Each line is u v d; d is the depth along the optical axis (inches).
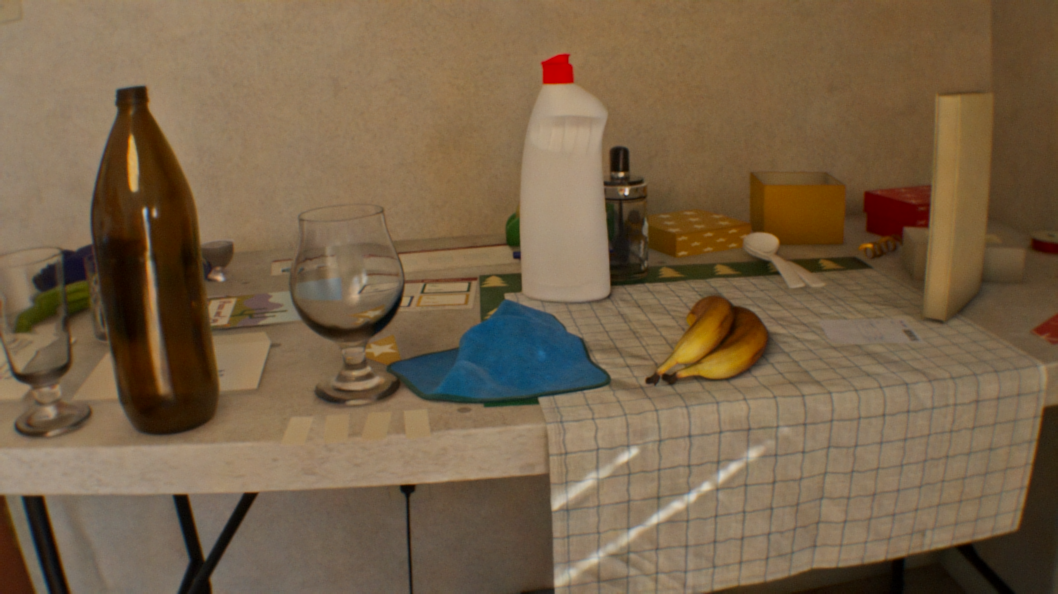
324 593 60.30
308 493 58.08
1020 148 53.49
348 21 50.49
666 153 54.83
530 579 61.80
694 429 28.08
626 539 28.87
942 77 55.55
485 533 60.36
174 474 26.75
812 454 28.88
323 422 28.20
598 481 28.06
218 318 38.98
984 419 29.44
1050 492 51.48
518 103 52.99
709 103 54.30
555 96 37.47
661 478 28.37
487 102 52.76
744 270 44.02
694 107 54.26
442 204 54.07
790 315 36.76
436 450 27.52
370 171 53.02
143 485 26.73
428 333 36.51
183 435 27.23
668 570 29.39
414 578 60.73
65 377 32.33
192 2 48.93
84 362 34.02
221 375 32.00
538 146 38.08
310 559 59.44
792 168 56.03
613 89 53.41
